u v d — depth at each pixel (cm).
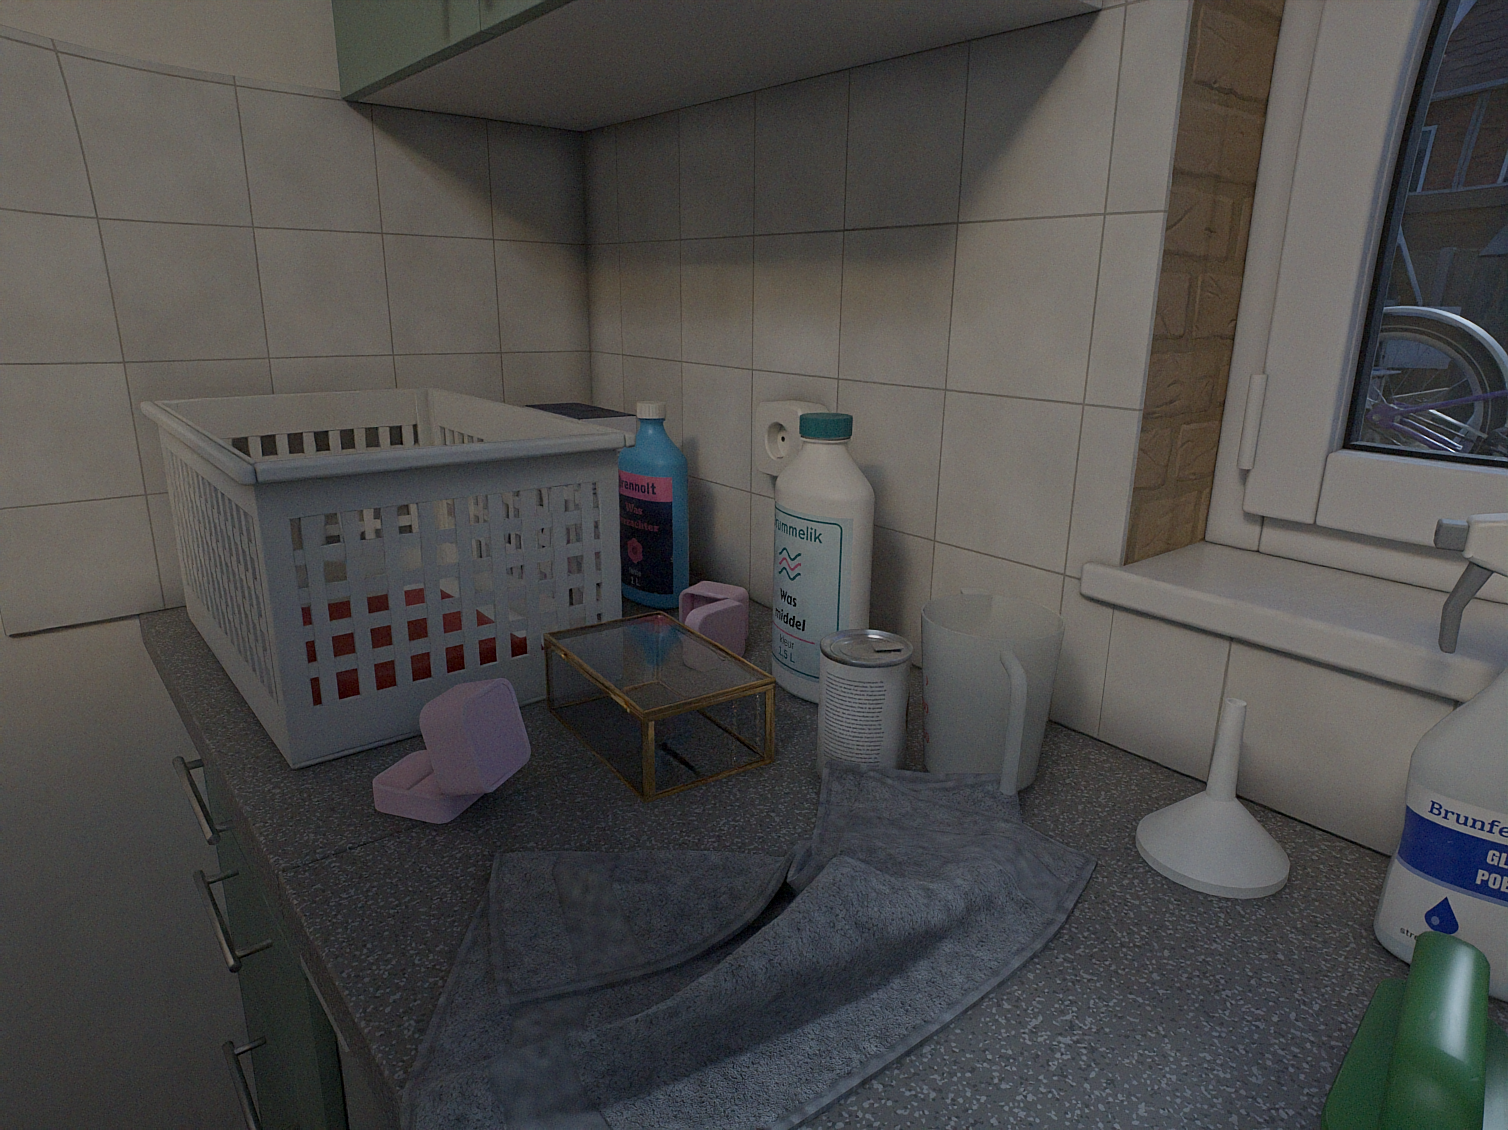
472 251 126.6
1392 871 55.6
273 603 71.6
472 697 66.3
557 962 53.3
